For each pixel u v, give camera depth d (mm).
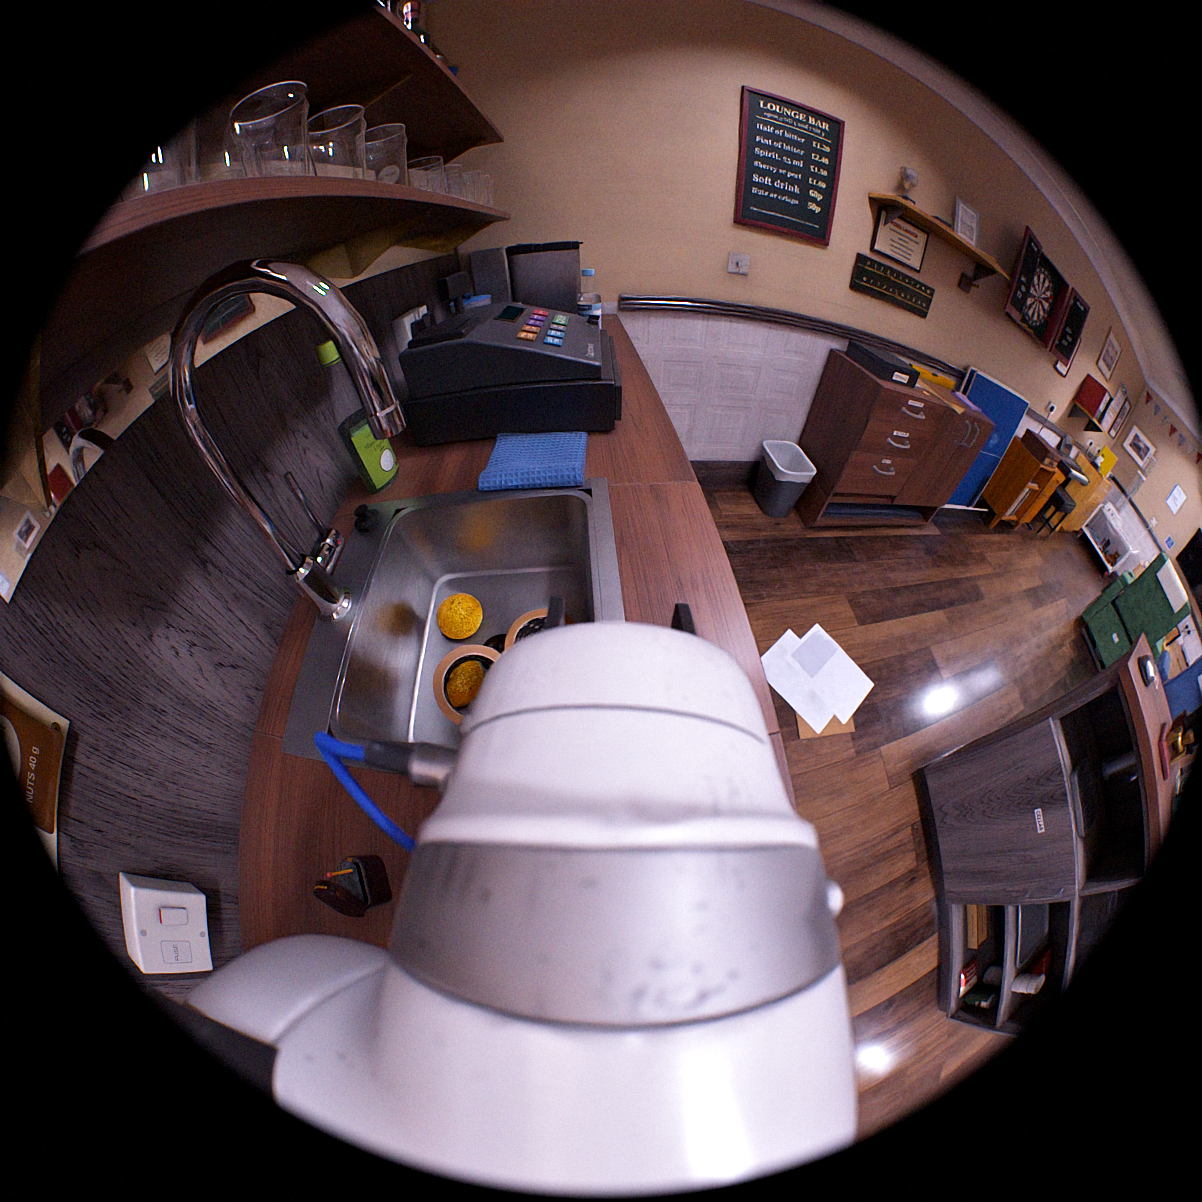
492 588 549
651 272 1004
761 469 1671
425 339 418
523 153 594
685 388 1421
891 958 491
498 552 536
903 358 1180
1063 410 1056
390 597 419
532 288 806
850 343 1085
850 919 645
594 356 480
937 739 978
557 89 389
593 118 499
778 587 1463
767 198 712
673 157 625
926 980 358
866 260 826
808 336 1180
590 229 860
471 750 62
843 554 1574
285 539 267
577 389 487
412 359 428
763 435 1629
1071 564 1518
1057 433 1231
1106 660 790
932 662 1186
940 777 758
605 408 515
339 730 272
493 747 59
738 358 1296
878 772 952
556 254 730
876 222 673
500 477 462
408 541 475
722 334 1209
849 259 853
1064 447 1331
